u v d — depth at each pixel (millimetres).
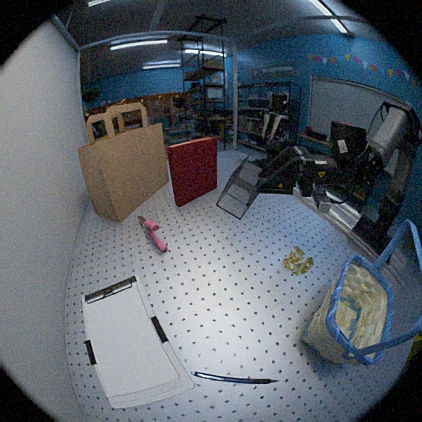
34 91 132
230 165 846
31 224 199
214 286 304
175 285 307
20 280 120
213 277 321
